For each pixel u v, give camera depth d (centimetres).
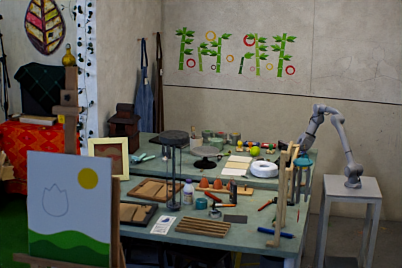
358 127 486.5
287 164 357.6
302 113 495.4
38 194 255.9
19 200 529.8
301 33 475.5
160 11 496.8
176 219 317.3
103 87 395.3
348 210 509.7
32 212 257.5
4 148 505.4
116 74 415.7
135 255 441.9
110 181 249.1
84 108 391.1
